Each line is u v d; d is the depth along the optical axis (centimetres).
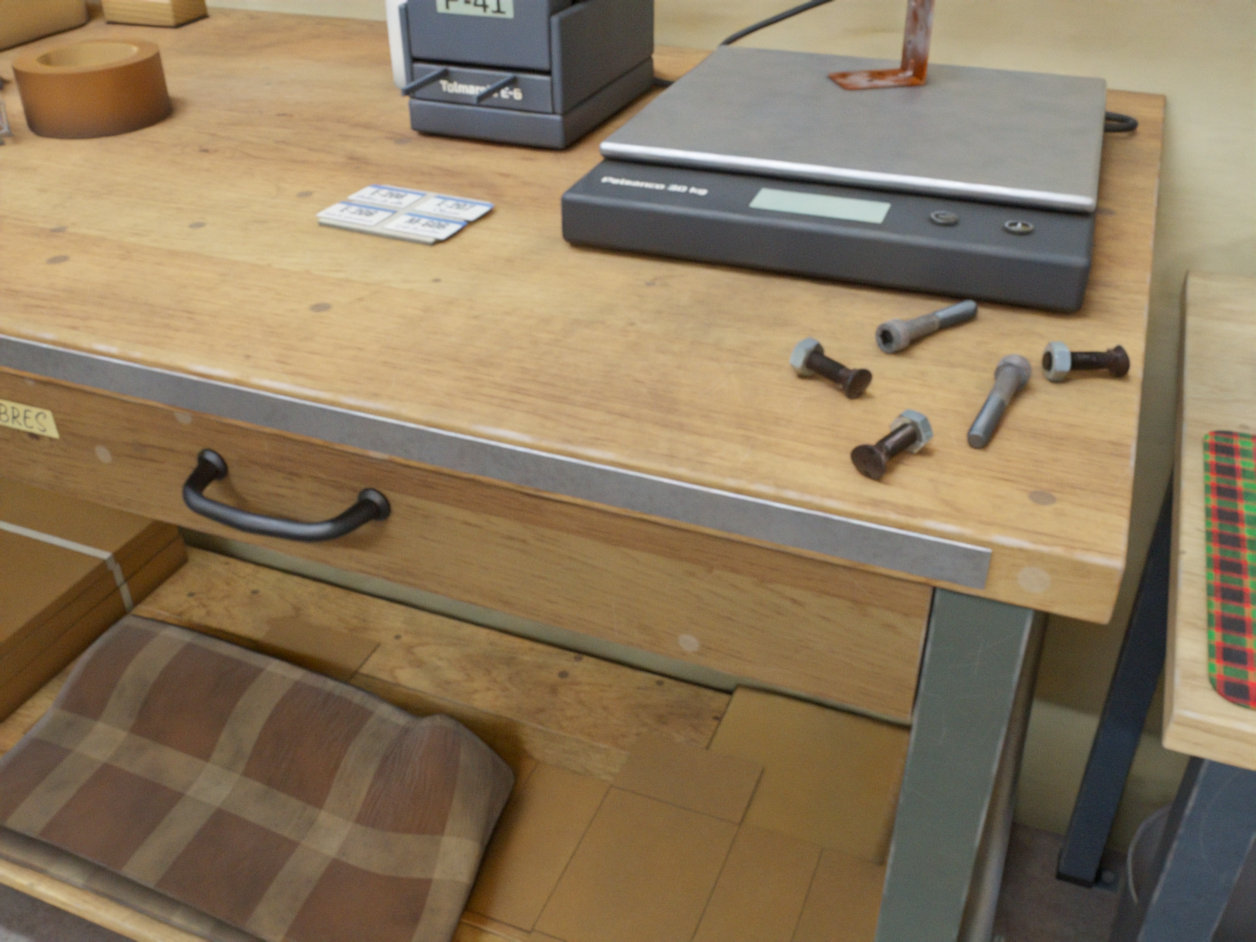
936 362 59.7
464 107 87.9
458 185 81.8
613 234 70.3
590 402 56.6
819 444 53.3
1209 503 75.0
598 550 61.0
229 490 69.8
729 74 87.4
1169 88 99.8
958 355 60.3
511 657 151.1
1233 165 100.9
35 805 126.6
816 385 57.8
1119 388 57.4
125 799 127.1
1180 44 97.8
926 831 62.4
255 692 134.4
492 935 117.1
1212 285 103.1
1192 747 60.8
